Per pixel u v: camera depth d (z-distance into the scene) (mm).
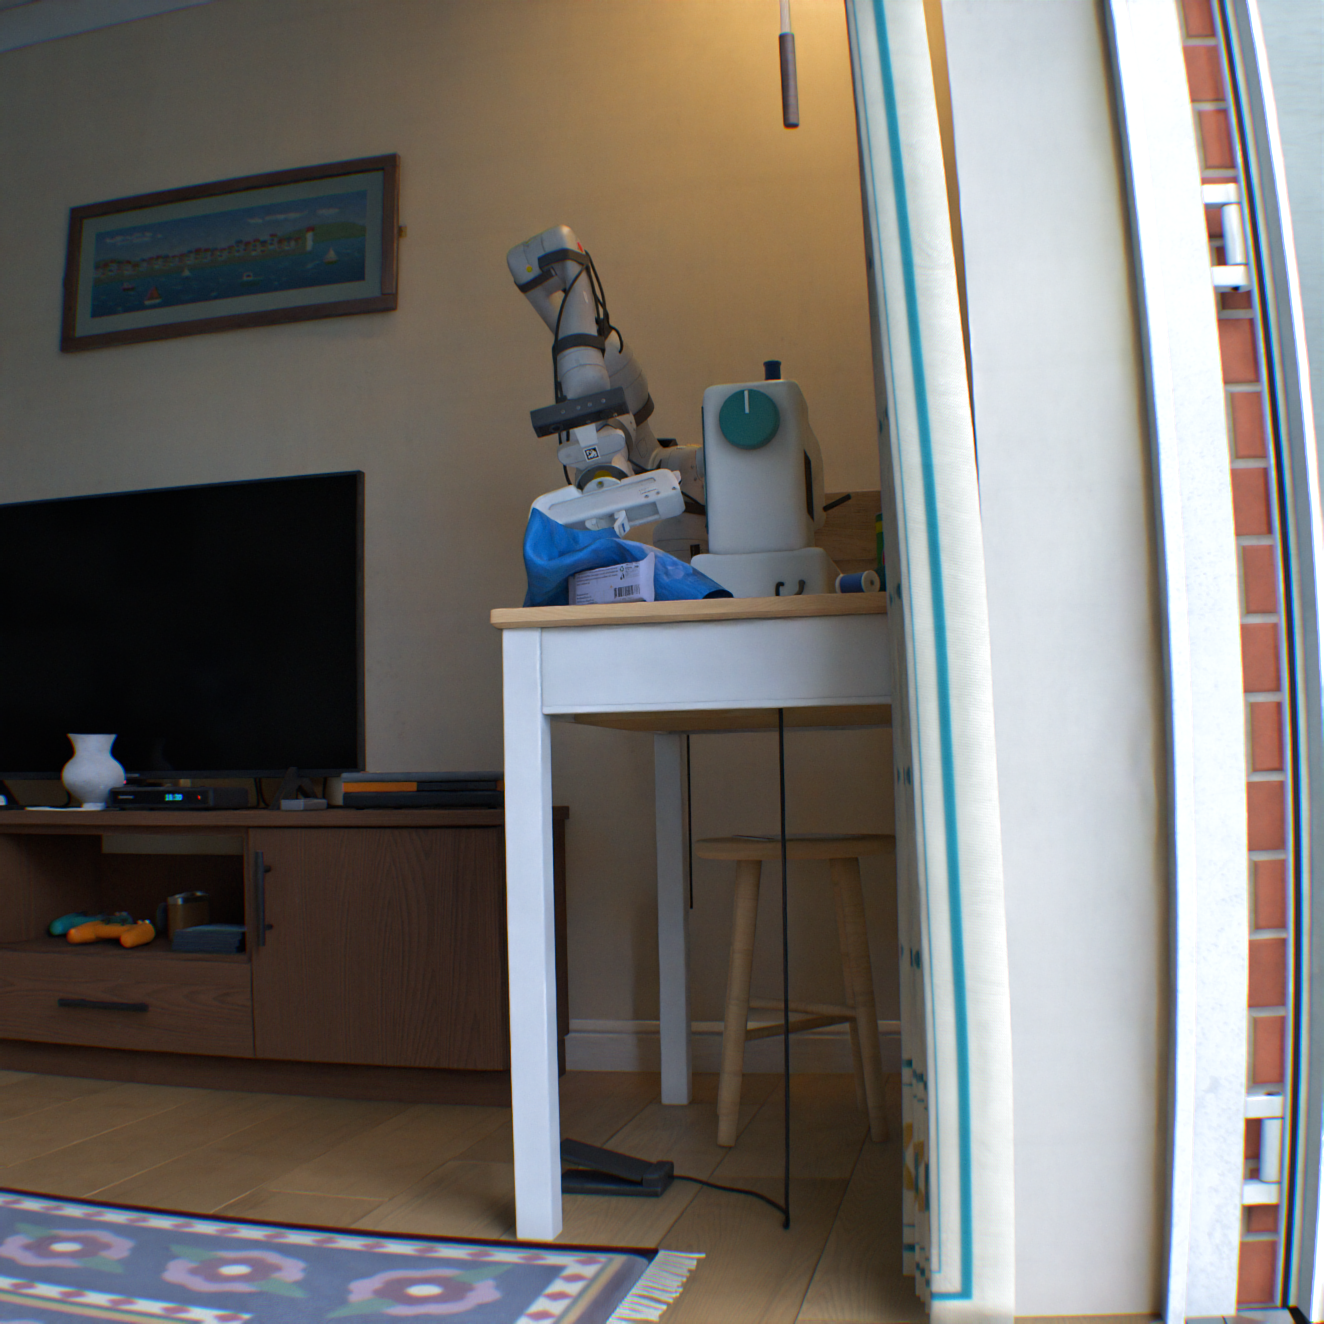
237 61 3286
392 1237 1784
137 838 3201
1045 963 1469
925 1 2959
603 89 3091
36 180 3383
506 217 3116
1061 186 1515
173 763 2927
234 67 3286
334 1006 2628
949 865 1403
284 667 2889
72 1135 2292
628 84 3080
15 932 2861
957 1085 1385
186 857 3145
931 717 1418
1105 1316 1424
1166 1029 1439
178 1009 2692
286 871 2663
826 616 1780
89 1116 2442
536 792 1830
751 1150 2248
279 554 2907
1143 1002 1446
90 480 3285
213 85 3294
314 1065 2682
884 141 1465
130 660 2962
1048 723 1485
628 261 3053
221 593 2928
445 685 3074
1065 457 1498
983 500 1512
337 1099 2658
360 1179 2087
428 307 3138
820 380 2955
